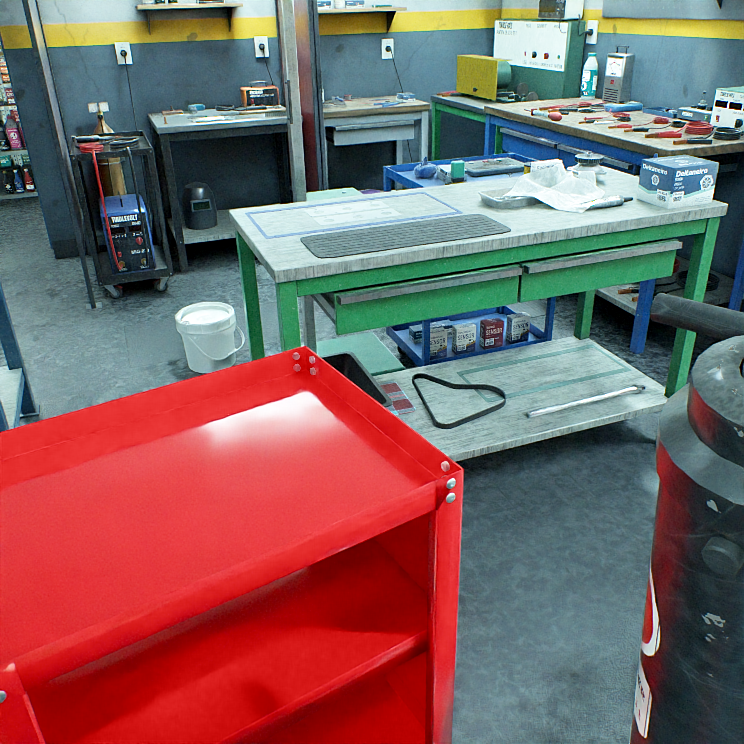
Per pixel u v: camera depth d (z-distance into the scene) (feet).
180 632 3.876
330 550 3.118
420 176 9.080
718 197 11.349
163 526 3.337
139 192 15.082
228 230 14.355
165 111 14.202
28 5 10.321
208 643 3.805
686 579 0.968
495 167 9.236
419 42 15.819
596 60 13.460
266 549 3.179
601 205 6.873
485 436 7.426
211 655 3.734
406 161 16.919
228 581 2.867
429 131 16.800
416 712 4.681
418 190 7.759
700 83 11.268
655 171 6.901
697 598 0.968
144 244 12.380
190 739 3.311
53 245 14.924
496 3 16.057
